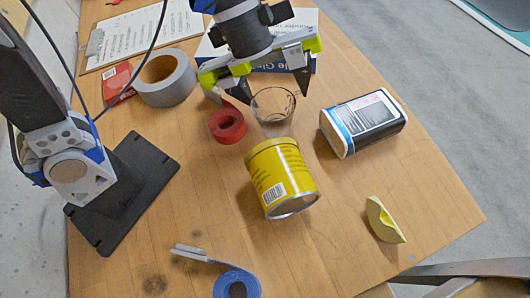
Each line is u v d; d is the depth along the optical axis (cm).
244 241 32.1
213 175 36.6
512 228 104.9
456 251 103.4
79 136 22.2
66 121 21.0
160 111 42.9
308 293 28.7
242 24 25.5
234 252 31.6
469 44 162.1
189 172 37.1
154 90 38.8
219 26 26.2
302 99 41.4
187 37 51.4
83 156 24.1
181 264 31.3
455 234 30.0
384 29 173.0
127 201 34.7
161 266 31.3
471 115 134.8
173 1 59.5
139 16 58.0
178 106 43.0
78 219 34.0
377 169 35.0
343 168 35.5
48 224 32.5
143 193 35.1
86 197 27.9
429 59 156.9
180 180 36.6
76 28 60.6
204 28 52.3
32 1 47.2
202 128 40.4
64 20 56.1
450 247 104.5
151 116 42.6
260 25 26.5
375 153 36.1
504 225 105.9
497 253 100.8
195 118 41.4
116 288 30.2
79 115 25.9
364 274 29.1
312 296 28.5
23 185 30.9
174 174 37.0
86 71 50.2
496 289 18.5
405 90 145.9
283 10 30.8
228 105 40.5
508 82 144.2
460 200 31.9
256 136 38.9
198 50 43.4
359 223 32.0
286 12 30.9
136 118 42.7
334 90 41.8
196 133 40.1
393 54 160.4
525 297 18.1
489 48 159.2
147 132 41.1
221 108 41.9
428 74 150.8
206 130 40.2
